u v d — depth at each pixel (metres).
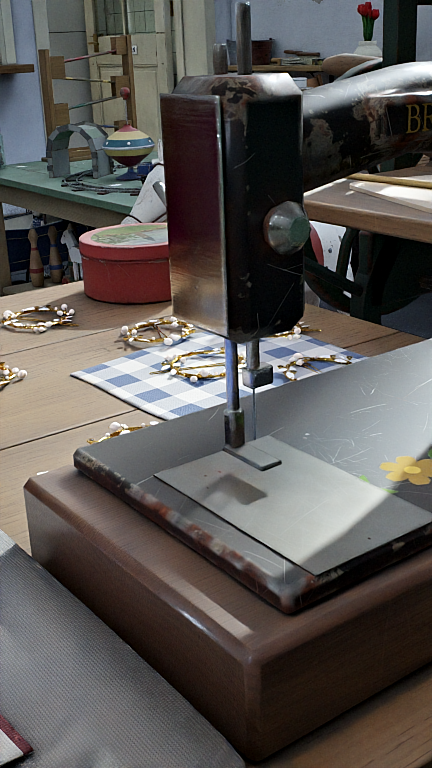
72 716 0.353
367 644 0.363
